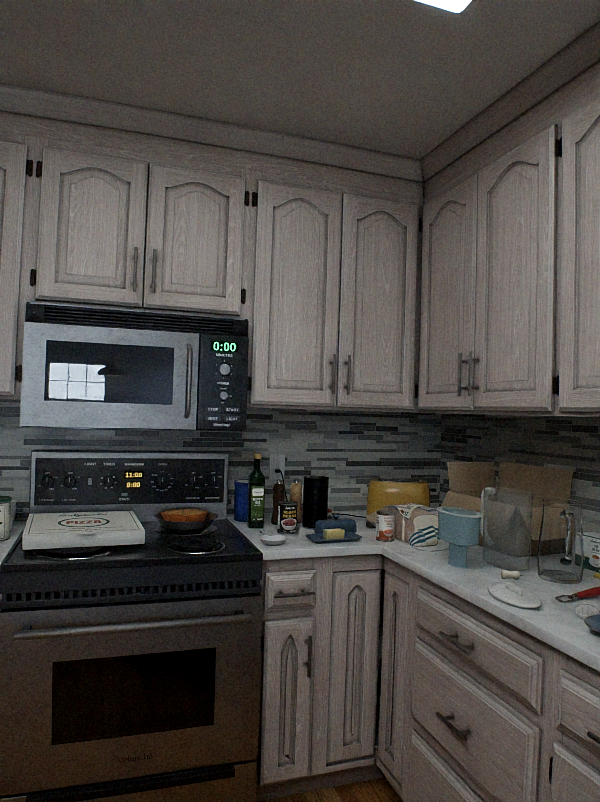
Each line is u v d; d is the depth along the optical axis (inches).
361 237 91.31
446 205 87.97
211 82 72.98
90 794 63.26
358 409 91.58
